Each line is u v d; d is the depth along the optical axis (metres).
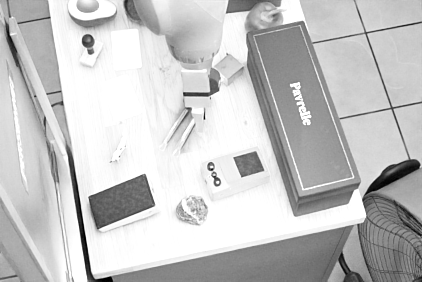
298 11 1.798
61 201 1.613
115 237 1.581
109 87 1.719
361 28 2.812
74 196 1.627
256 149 1.625
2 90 1.078
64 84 1.724
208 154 1.654
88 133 1.675
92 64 1.727
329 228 1.617
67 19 1.792
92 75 1.733
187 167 1.642
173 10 1.335
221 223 1.592
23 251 1.060
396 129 2.649
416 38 2.794
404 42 2.787
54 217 1.480
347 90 2.710
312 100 1.565
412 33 2.802
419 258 2.251
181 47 1.412
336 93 2.706
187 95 1.508
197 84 1.489
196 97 1.510
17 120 1.180
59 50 1.759
